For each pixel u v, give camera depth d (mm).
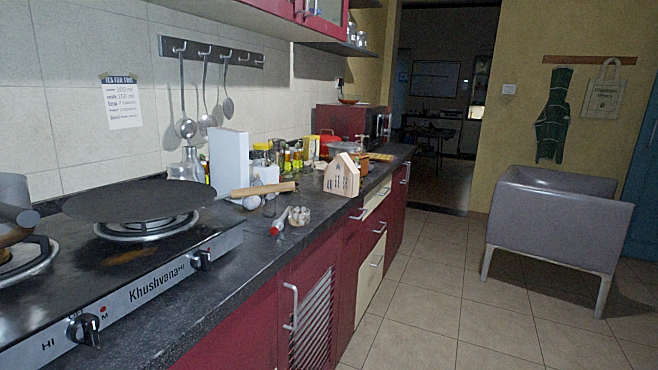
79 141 894
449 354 1661
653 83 2515
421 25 6933
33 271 522
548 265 2600
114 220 613
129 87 998
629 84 2755
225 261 734
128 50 979
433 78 7085
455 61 6848
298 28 1322
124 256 580
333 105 2033
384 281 2257
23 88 769
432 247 2789
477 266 2523
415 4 6837
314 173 1506
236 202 1087
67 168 877
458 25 6686
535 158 3094
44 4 782
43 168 828
